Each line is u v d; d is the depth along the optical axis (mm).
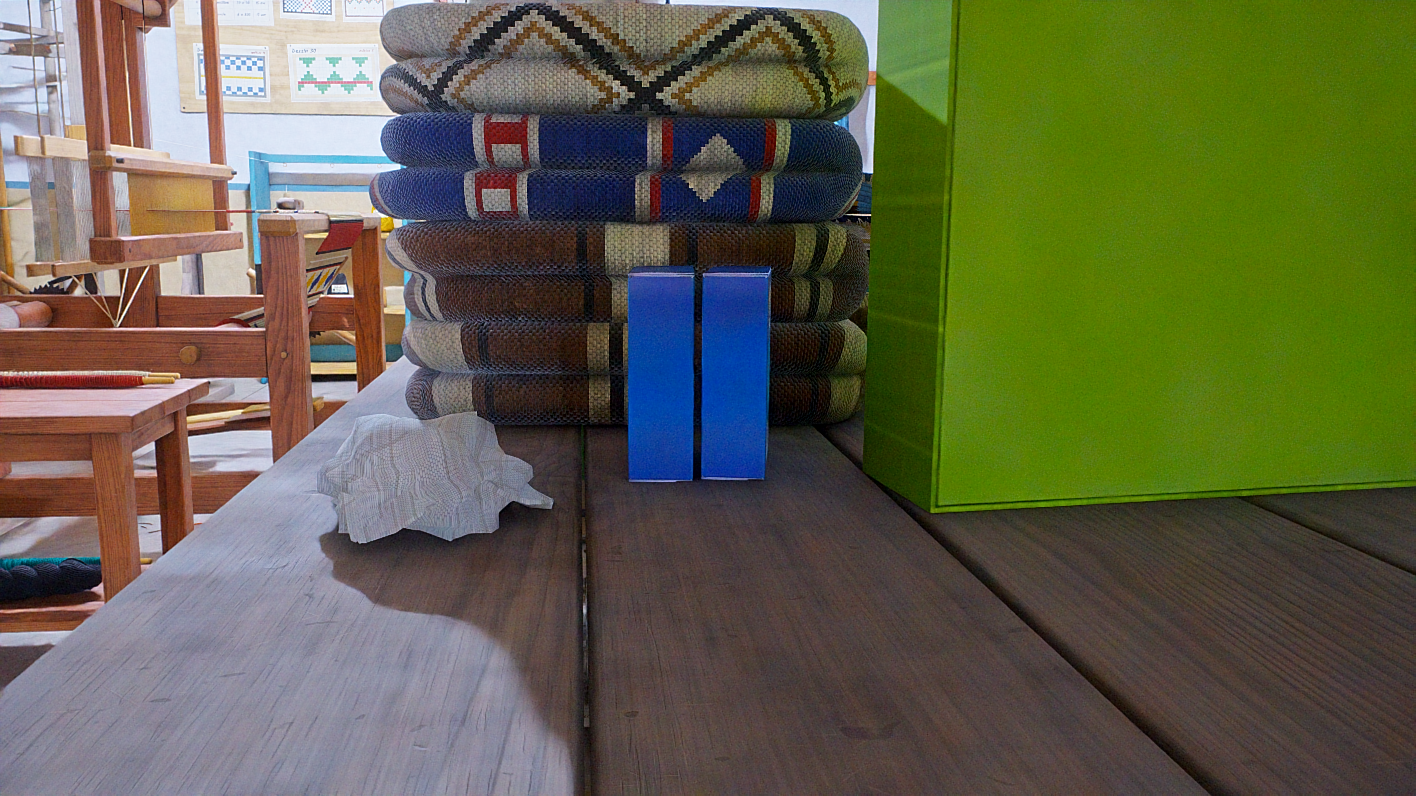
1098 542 431
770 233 640
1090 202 463
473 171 627
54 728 270
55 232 5470
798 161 635
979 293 458
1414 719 282
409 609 352
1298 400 502
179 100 5431
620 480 523
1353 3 475
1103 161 461
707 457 523
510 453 578
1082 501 485
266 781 246
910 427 486
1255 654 322
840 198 645
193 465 3717
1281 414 501
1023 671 309
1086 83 453
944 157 446
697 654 319
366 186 5591
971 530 446
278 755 258
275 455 2777
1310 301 495
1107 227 466
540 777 249
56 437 1910
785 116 644
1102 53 453
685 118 635
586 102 626
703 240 635
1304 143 481
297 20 5414
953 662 315
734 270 538
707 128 627
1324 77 478
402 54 631
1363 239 496
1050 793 244
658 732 271
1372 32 480
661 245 633
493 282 638
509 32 610
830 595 369
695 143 626
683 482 520
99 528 1936
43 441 1909
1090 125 457
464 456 434
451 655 316
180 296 3735
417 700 287
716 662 313
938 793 244
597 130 623
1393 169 493
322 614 347
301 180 5553
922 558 409
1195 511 478
